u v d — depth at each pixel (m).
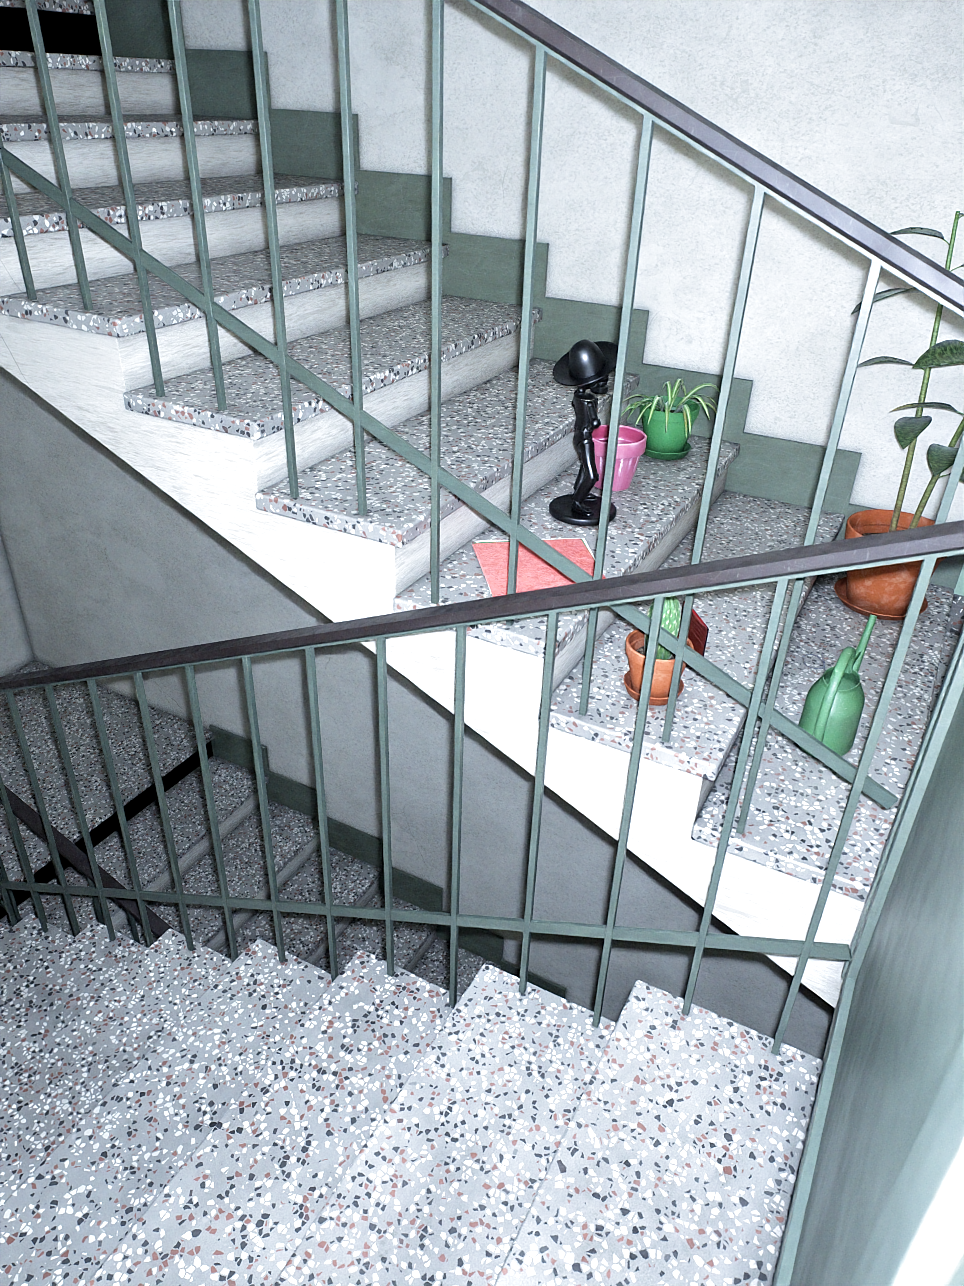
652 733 1.615
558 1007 1.785
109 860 3.798
